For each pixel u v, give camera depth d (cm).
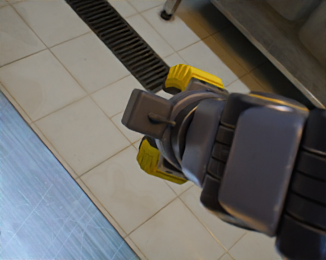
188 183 167.1
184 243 153.5
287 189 20.3
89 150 159.5
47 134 156.8
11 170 57.5
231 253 157.9
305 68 191.1
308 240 17.9
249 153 21.4
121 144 165.6
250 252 160.8
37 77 167.9
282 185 19.5
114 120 170.2
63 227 56.0
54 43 179.4
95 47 186.1
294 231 18.4
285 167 19.5
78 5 195.4
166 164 34.0
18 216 54.8
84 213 58.0
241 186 21.3
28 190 56.9
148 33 201.7
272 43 192.0
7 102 62.5
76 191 59.2
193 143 27.1
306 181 18.5
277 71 219.9
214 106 25.9
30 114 158.6
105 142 163.6
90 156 158.3
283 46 193.7
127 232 148.2
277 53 189.6
